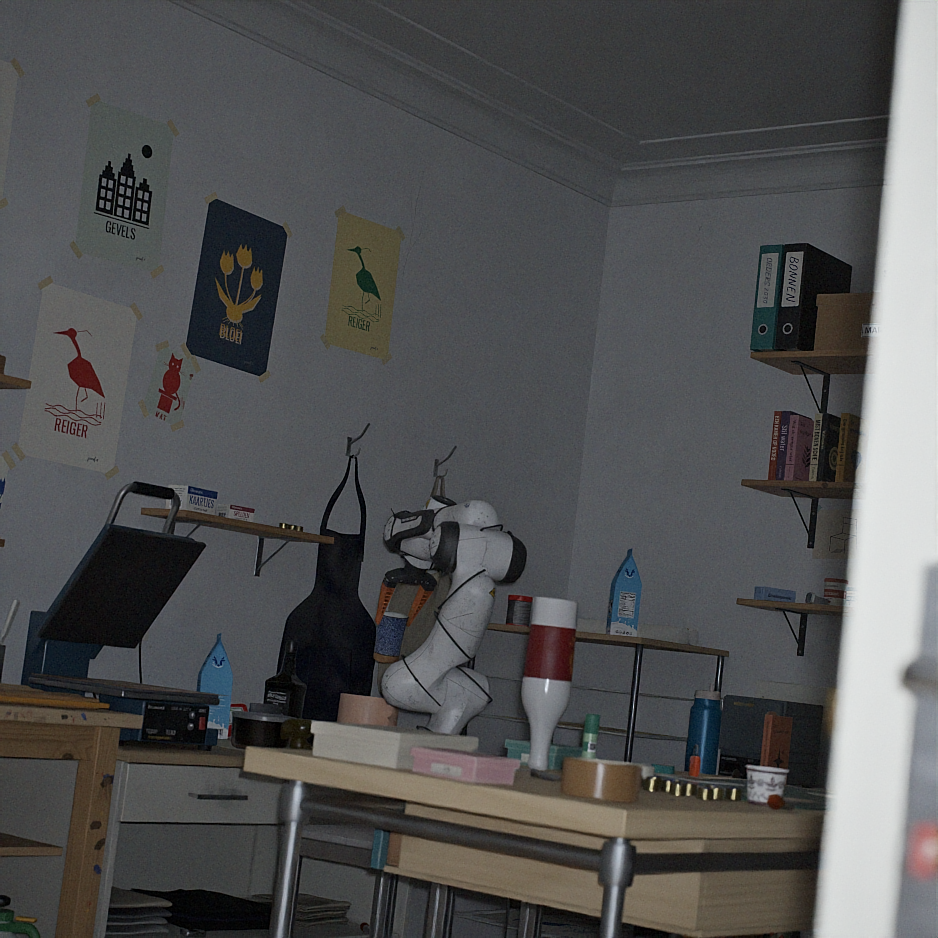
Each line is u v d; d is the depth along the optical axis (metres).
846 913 0.815
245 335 4.949
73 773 3.985
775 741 5.046
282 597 5.079
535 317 5.941
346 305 5.252
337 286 5.222
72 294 4.498
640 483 5.996
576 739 5.994
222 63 4.866
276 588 5.061
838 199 5.703
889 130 5.417
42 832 4.019
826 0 4.480
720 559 5.764
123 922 4.081
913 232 0.847
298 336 5.107
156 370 4.710
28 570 4.414
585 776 2.465
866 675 0.827
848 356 5.310
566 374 6.077
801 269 5.405
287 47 5.024
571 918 5.794
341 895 4.751
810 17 4.603
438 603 5.563
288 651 4.725
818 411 5.630
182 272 4.773
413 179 5.467
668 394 5.983
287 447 5.083
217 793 4.083
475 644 4.065
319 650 5.177
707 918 2.593
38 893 3.995
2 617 4.358
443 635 4.053
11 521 4.373
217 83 4.854
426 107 5.471
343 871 4.759
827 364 5.471
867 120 5.325
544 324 5.979
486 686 4.163
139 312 4.662
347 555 5.246
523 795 2.413
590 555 6.074
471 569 4.047
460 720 4.122
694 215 6.030
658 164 6.015
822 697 5.427
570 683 3.068
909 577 0.822
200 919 4.252
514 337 5.858
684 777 3.317
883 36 4.673
